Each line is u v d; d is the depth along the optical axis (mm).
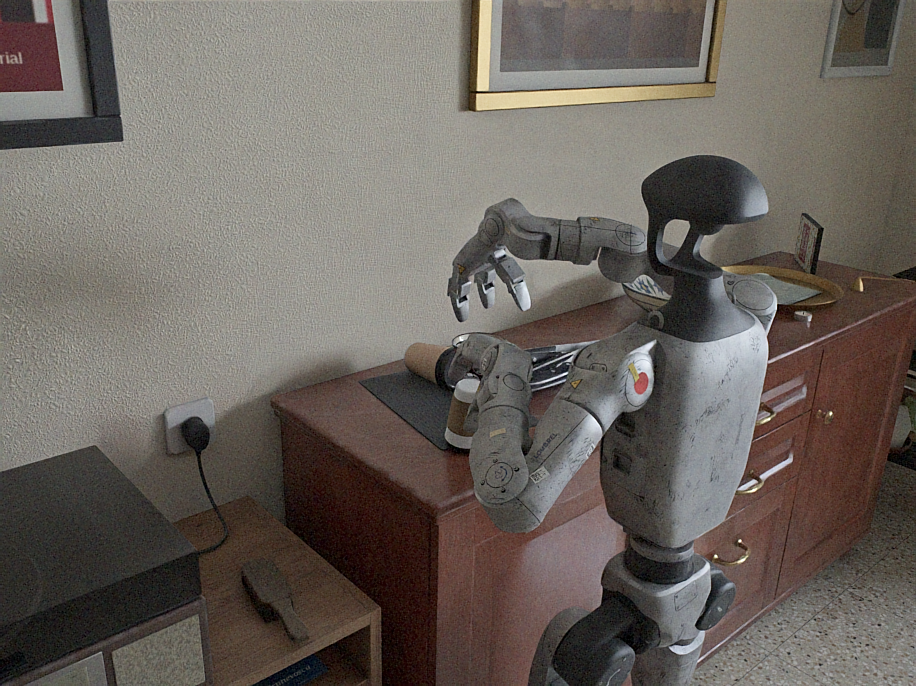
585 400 918
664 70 1947
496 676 1415
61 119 1124
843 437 2144
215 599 1240
